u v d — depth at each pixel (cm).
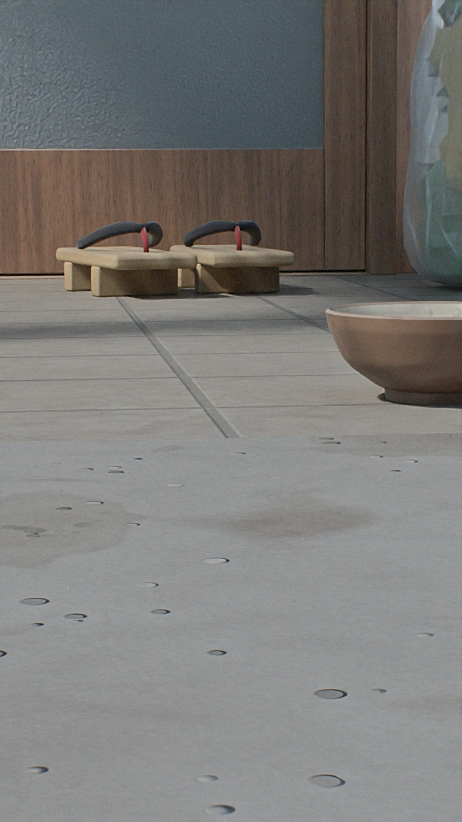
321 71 227.3
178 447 80.8
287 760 37.0
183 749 37.8
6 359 121.7
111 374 111.8
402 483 70.8
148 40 224.3
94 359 121.4
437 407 94.5
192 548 58.5
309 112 227.8
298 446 80.9
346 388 103.5
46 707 40.8
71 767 36.6
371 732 38.8
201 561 56.5
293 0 225.7
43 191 223.9
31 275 226.2
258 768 36.5
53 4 222.3
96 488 70.1
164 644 46.3
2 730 39.2
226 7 224.9
